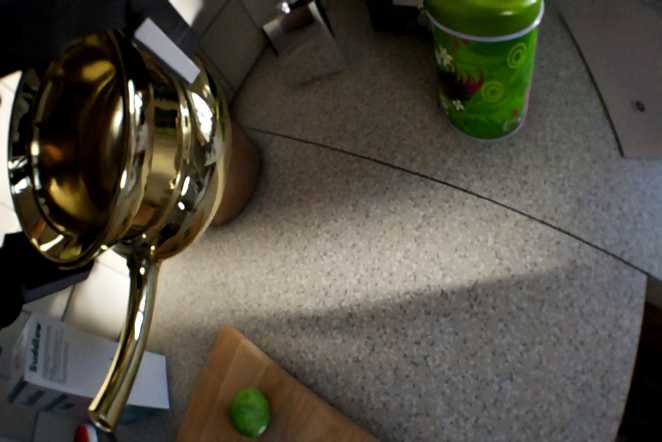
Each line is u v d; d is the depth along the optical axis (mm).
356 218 281
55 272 79
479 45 166
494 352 179
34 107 74
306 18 314
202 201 115
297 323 272
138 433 326
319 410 210
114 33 63
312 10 302
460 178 240
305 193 325
